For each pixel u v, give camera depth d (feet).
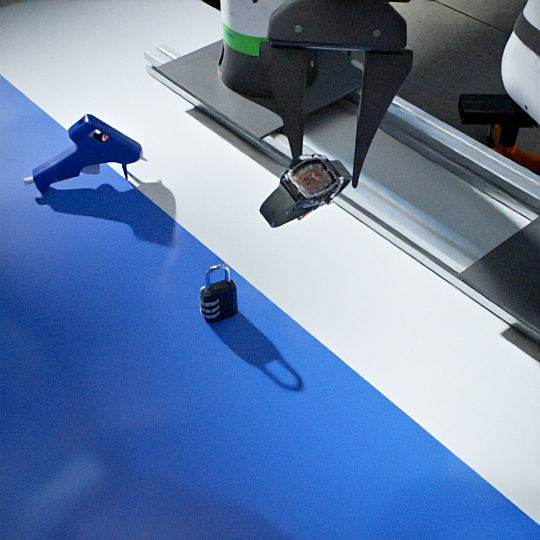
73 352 3.070
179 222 3.586
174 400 2.912
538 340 3.070
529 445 2.773
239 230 3.546
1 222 3.590
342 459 2.737
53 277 3.349
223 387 2.951
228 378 2.979
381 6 2.070
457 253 3.246
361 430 2.817
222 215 3.616
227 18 3.836
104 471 2.712
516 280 3.111
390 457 2.741
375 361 3.033
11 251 3.460
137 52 4.600
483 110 6.979
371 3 2.067
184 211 3.637
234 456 2.749
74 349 3.080
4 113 4.181
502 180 3.591
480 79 8.767
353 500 2.630
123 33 4.752
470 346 3.080
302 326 3.157
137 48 4.631
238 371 3.001
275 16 2.109
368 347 3.081
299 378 2.977
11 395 2.933
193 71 4.172
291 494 2.647
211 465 2.725
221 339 3.110
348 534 2.548
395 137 4.000
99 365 3.026
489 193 3.691
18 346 3.093
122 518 2.592
